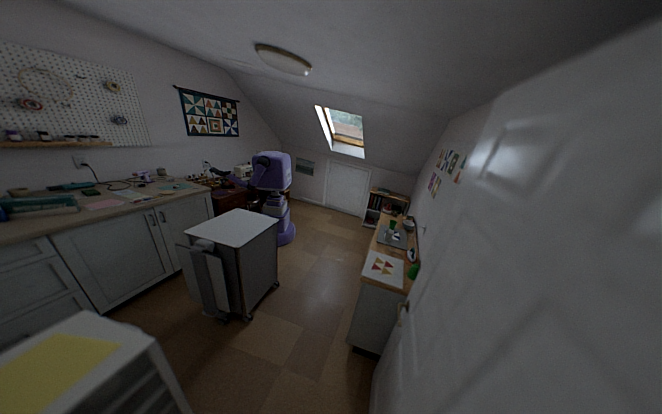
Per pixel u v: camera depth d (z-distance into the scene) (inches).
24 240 36.28
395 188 134.07
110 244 48.36
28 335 39.57
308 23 25.44
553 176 12.37
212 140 88.08
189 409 36.26
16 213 38.22
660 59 8.50
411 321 32.71
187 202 64.12
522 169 15.50
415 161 109.53
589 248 9.26
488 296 15.40
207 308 51.84
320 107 95.80
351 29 24.32
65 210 42.39
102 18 48.32
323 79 57.57
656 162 7.73
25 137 43.88
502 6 15.17
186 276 48.44
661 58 8.47
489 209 18.56
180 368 46.71
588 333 8.42
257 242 54.18
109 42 52.37
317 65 44.19
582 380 8.23
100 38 50.78
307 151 137.27
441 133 82.29
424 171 102.28
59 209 41.75
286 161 85.10
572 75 13.03
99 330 25.64
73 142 48.30
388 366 39.92
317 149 132.37
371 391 49.29
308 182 147.29
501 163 18.70
